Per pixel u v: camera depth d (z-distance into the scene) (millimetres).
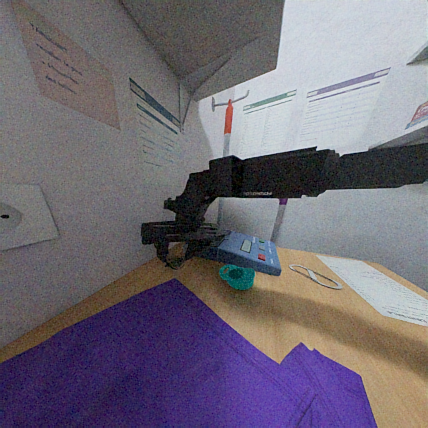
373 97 473
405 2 396
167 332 146
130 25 190
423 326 151
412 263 553
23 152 128
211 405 85
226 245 301
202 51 236
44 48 127
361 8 432
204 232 224
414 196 498
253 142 687
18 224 132
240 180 127
